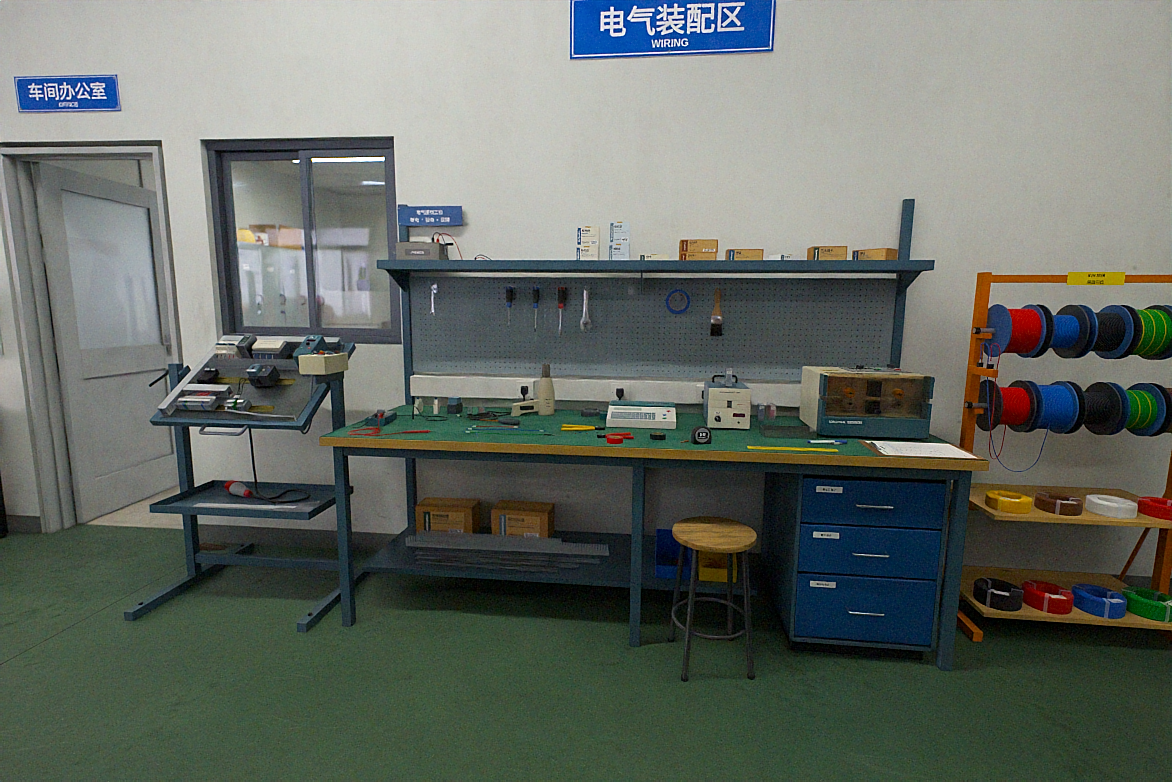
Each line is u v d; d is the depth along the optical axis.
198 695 1.952
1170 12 2.370
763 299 2.677
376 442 2.195
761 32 2.535
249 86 2.823
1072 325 2.224
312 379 2.460
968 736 1.800
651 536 2.849
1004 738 1.794
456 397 2.715
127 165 4.216
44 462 3.256
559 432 2.324
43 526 3.317
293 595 2.617
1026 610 2.321
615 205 2.712
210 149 2.930
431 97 2.735
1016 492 2.526
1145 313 2.200
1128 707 1.947
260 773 1.631
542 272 2.740
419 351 2.894
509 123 2.712
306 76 2.786
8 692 1.969
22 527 3.314
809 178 2.603
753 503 2.839
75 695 1.953
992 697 1.982
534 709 1.891
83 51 2.889
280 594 2.626
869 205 2.591
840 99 2.544
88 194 3.440
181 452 2.634
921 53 2.485
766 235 2.657
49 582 2.732
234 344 2.644
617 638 2.298
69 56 2.901
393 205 2.868
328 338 2.700
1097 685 2.056
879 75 2.514
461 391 2.864
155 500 3.862
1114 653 2.250
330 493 2.717
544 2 2.622
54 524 3.319
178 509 2.443
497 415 2.637
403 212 2.790
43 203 3.181
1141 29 2.388
